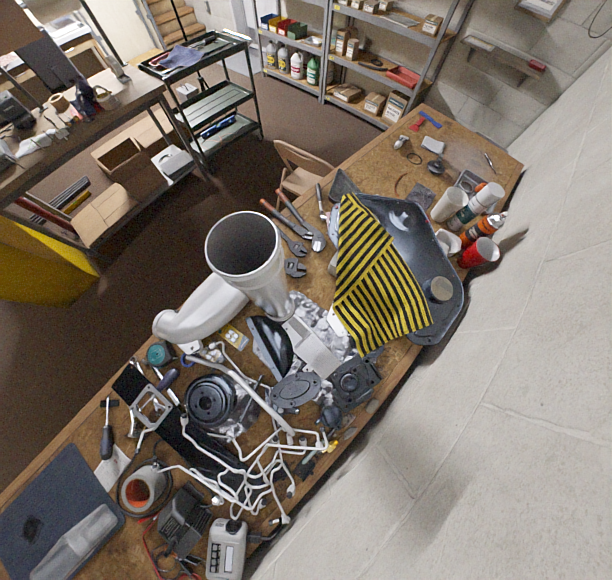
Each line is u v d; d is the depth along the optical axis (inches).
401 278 22.43
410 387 21.04
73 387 51.11
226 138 71.01
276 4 75.99
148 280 61.84
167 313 20.34
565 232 15.31
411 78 65.99
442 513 8.87
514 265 19.32
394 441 16.43
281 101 90.80
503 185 32.04
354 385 21.67
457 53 56.29
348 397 20.18
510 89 54.38
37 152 34.03
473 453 10.06
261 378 20.36
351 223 23.90
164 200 71.31
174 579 15.41
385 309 23.44
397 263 22.93
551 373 9.45
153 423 19.01
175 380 21.75
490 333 16.11
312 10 71.46
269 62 90.73
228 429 20.46
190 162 64.59
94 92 36.65
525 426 8.81
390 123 79.85
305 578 11.43
